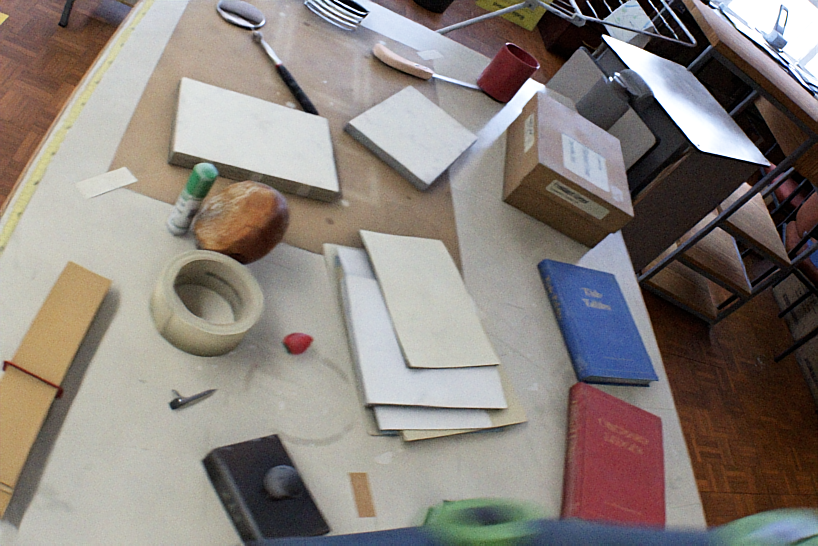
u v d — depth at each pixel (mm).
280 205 672
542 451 726
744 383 2523
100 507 430
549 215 1082
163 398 539
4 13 1799
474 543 68
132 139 744
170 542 440
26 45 1767
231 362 609
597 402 800
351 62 1142
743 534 62
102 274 596
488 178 1105
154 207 693
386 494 584
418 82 1217
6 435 411
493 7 2068
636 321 1029
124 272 613
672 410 906
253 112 866
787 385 2708
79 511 417
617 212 1058
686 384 2305
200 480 499
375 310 732
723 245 2741
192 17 988
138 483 465
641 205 1621
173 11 973
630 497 700
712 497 1902
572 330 891
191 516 469
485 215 1022
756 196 2777
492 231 1001
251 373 612
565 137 1136
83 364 517
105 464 461
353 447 608
